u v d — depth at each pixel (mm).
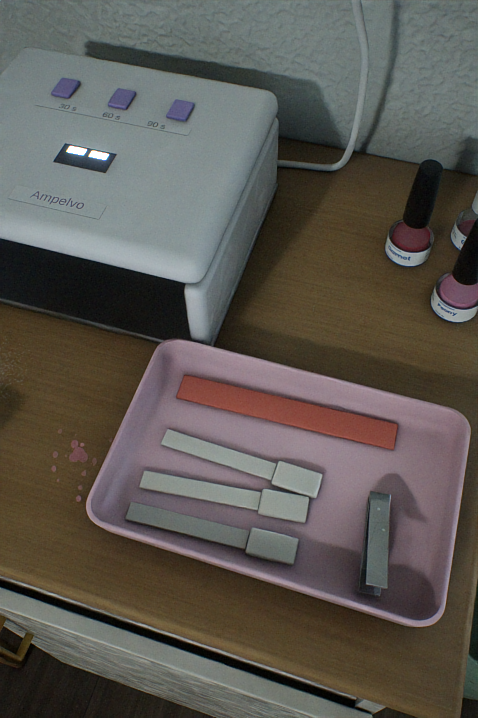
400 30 463
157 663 595
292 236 505
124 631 603
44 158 420
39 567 375
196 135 430
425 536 378
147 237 383
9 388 437
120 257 385
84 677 1073
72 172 413
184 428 417
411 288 477
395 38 468
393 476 397
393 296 473
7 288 475
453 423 404
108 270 482
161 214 393
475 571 370
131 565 375
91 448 413
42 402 431
